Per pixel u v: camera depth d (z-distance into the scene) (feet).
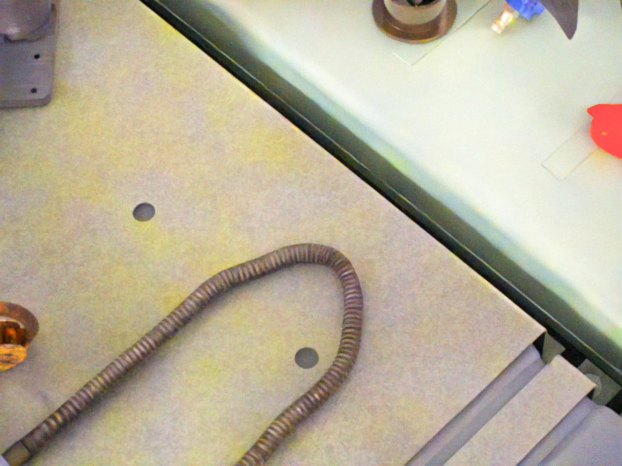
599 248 4.247
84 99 4.572
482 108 4.523
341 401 4.001
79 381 4.063
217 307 4.168
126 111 4.541
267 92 4.932
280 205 4.338
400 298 4.160
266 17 4.746
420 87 4.574
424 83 4.582
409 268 4.209
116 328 4.146
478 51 4.640
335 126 4.712
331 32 4.703
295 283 4.199
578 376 4.038
